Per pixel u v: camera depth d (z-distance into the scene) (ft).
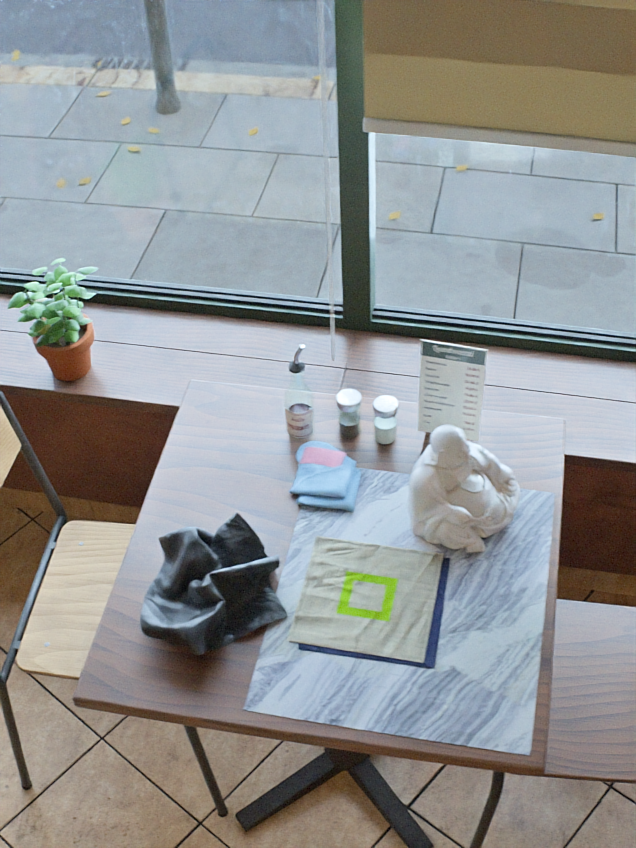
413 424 6.627
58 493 9.270
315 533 6.090
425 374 6.132
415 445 6.509
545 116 5.968
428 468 5.761
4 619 8.736
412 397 7.327
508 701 5.314
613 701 6.332
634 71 5.655
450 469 5.731
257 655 5.572
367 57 5.950
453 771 7.670
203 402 6.837
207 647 5.531
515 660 5.472
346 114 6.601
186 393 6.900
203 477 6.414
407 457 6.448
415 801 7.531
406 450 6.486
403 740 5.205
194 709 5.373
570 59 5.693
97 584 7.097
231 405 6.808
